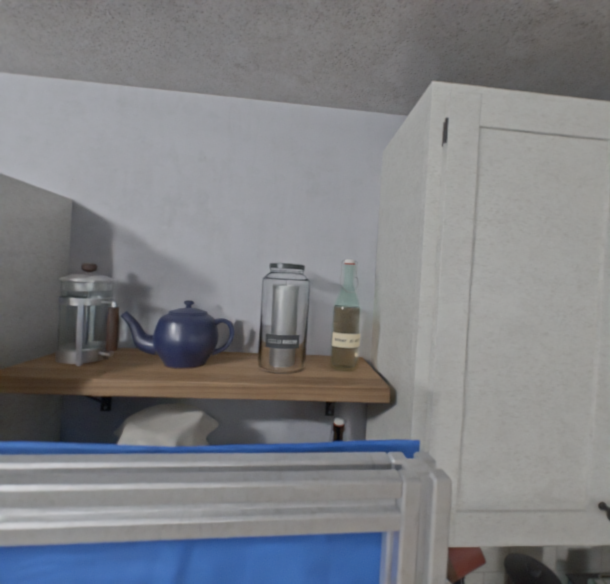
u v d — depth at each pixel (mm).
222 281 835
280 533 165
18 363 666
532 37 580
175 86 798
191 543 195
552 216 566
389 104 823
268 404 849
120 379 577
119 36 638
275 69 711
